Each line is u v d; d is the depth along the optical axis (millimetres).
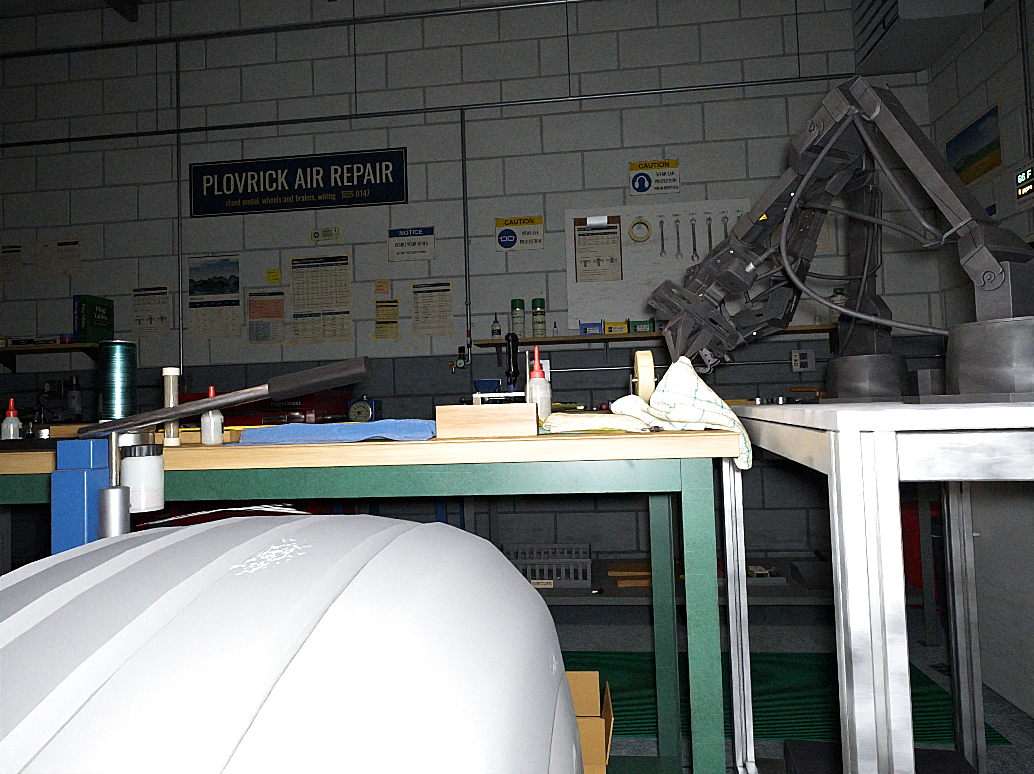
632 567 2869
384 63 3386
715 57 3201
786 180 917
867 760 475
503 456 822
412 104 3361
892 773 473
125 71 3541
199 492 897
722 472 1412
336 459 845
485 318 3278
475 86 3328
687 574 820
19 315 3558
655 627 1294
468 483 857
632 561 3054
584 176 3252
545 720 151
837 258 3106
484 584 160
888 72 3058
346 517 181
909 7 2436
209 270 3441
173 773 82
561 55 3285
